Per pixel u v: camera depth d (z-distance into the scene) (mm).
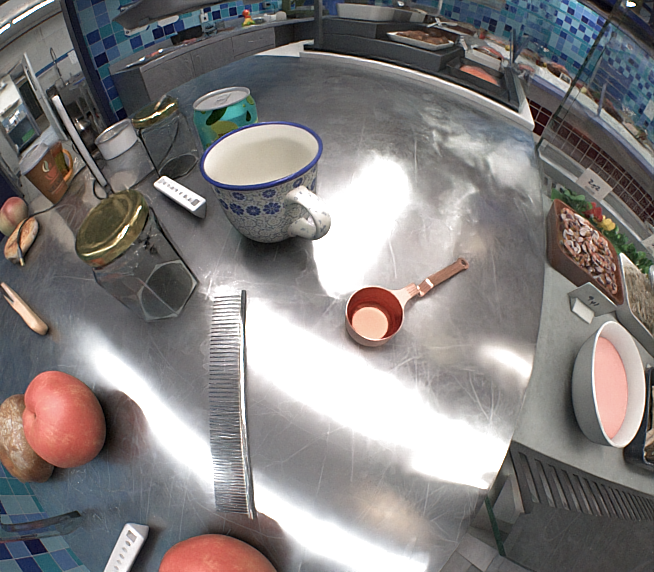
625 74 1020
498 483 196
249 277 238
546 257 343
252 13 1673
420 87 505
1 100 1764
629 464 128
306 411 183
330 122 379
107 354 196
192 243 257
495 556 90
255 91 466
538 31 1443
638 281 261
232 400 185
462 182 312
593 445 162
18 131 2861
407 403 185
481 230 270
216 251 252
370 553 125
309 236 202
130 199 147
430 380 193
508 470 202
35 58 1293
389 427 177
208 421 176
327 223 183
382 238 260
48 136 3200
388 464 163
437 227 269
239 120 212
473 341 208
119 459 150
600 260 276
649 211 912
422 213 279
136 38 1038
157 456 157
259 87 480
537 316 218
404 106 428
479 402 182
